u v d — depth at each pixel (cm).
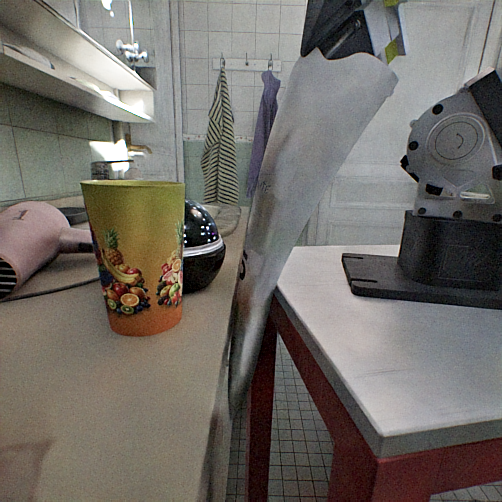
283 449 108.5
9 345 23.4
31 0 48.7
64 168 79.4
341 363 18.8
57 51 70.6
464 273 28.9
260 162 193.6
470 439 15.2
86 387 19.3
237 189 203.7
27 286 34.5
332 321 24.1
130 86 100.0
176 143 188.5
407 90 197.8
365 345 20.9
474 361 19.5
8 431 15.9
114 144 108.4
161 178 165.2
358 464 15.9
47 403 17.9
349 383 17.1
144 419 17.0
